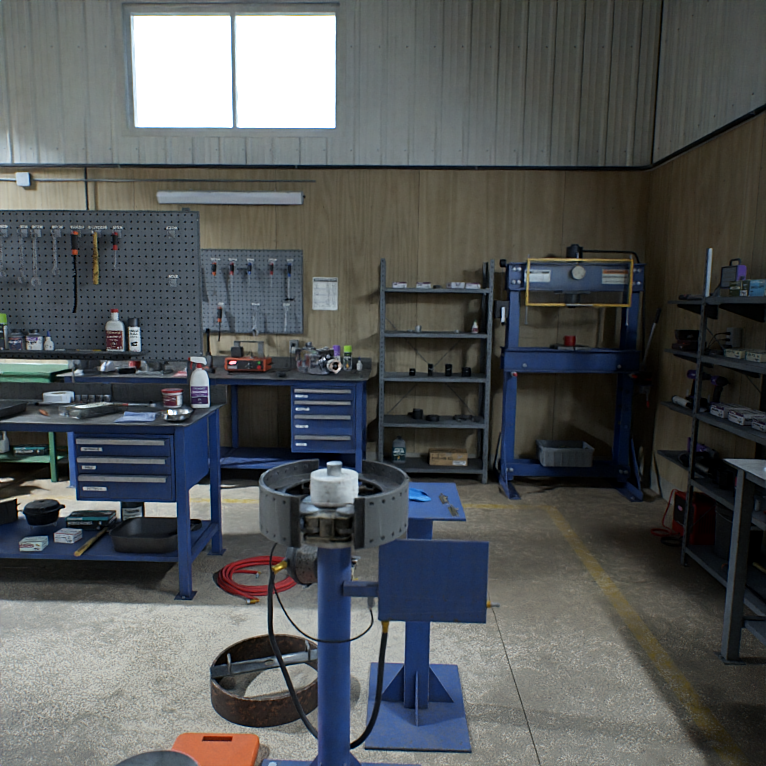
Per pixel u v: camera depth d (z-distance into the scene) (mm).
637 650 2736
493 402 5520
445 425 5137
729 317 3947
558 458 4996
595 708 2342
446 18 5125
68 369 5230
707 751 2124
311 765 1836
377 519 1498
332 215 5345
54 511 3541
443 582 1605
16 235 3518
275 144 5280
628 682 2505
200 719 2256
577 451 4978
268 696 2391
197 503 4621
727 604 2654
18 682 2460
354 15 5136
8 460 5097
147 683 2463
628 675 2552
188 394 3660
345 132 5267
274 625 2910
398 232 5347
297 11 5190
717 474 3374
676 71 4803
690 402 3990
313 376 4925
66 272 3538
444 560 1597
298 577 1980
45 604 3084
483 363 5454
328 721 1695
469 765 2048
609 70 5123
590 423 5519
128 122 5327
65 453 5341
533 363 4957
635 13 5077
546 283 4874
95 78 5268
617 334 5408
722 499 3202
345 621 1670
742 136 3829
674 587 3345
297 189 5324
